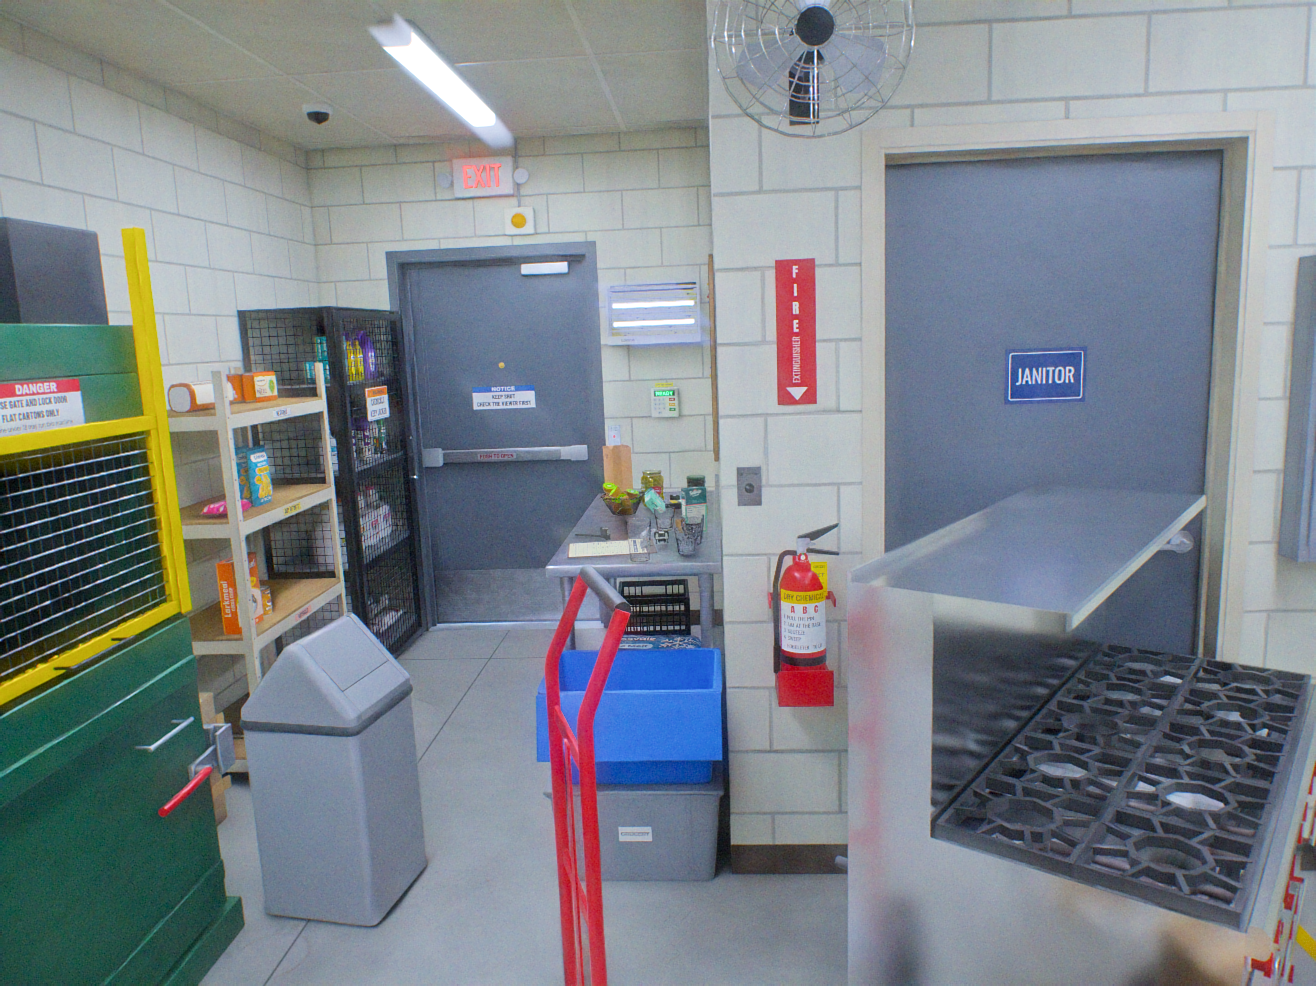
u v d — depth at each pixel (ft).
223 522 11.382
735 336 8.658
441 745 12.983
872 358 8.593
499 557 18.221
